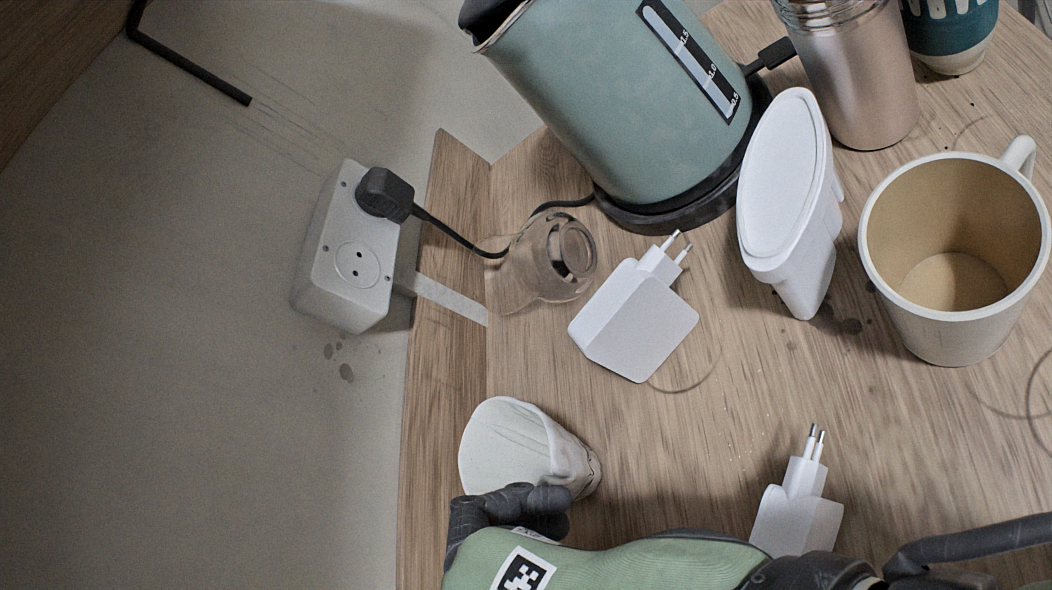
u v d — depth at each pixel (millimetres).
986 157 173
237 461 275
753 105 345
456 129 627
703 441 317
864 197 296
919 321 185
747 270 339
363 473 350
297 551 284
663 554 117
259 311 325
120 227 252
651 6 263
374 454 364
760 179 257
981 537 74
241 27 380
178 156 300
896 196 210
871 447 248
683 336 351
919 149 279
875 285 196
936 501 215
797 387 288
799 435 277
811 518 190
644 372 354
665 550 118
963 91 266
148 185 275
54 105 223
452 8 698
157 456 234
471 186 586
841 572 91
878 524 231
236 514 262
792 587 91
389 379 403
